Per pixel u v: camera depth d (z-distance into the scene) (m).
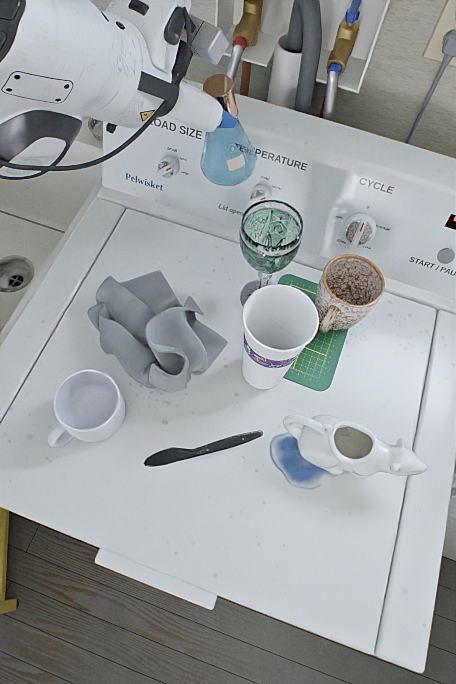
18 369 0.680
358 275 0.704
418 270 0.764
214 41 0.446
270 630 1.347
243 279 0.767
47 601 1.345
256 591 0.572
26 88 0.338
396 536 0.623
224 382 0.688
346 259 0.680
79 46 0.337
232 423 0.662
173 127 0.735
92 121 0.967
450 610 1.395
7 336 0.702
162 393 0.675
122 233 0.793
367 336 0.735
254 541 0.597
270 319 0.630
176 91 0.436
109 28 0.366
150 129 0.748
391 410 0.685
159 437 0.648
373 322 0.747
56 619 1.327
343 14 0.699
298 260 0.794
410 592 0.583
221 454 0.643
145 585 1.379
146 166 0.790
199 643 1.323
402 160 0.693
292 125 0.712
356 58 0.747
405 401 0.692
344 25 0.674
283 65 0.729
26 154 0.397
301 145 0.698
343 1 0.684
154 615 1.347
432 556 0.603
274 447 0.651
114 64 0.375
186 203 0.812
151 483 0.621
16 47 0.307
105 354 0.696
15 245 1.227
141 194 0.826
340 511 0.619
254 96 0.877
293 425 0.632
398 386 0.702
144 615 1.345
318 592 0.576
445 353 0.733
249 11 0.694
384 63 0.744
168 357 0.639
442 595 1.412
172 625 1.339
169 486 0.620
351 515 0.618
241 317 0.737
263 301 0.587
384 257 0.767
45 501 0.603
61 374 0.679
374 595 0.578
